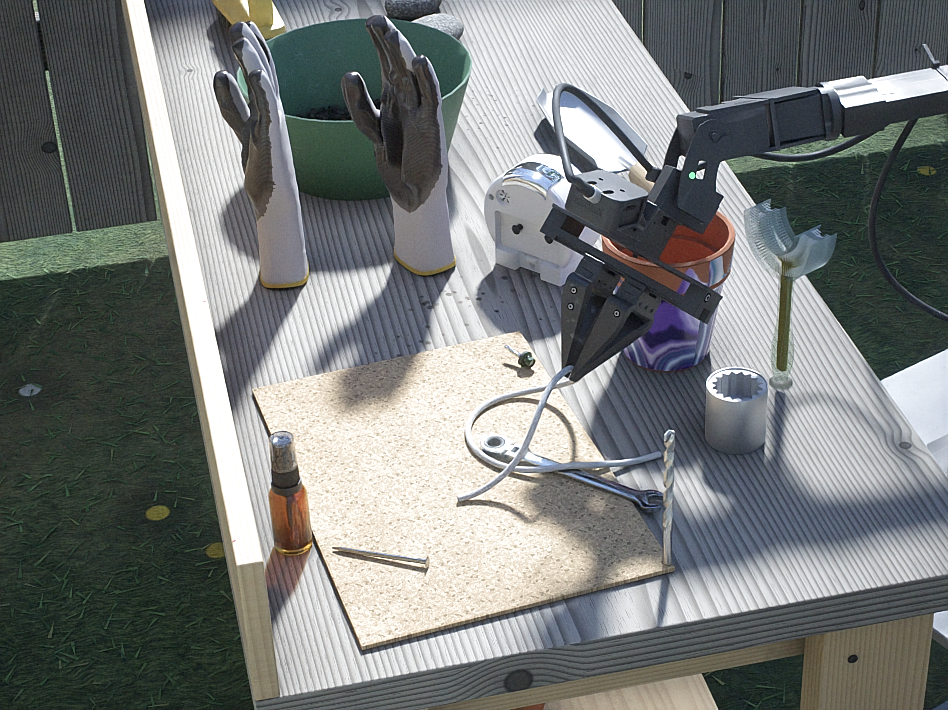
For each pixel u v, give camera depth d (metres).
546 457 1.549
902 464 1.532
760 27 3.505
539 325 1.715
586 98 1.506
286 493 1.438
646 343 1.632
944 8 3.568
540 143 1.993
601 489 1.510
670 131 2.004
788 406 1.601
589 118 2.015
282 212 1.741
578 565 1.440
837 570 1.431
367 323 1.728
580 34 2.204
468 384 1.637
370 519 1.493
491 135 2.012
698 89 3.545
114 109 3.315
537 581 1.427
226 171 1.970
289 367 1.676
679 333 1.619
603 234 1.536
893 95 1.535
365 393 1.632
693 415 1.596
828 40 3.550
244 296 1.773
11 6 3.178
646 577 1.430
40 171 3.346
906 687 1.529
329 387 1.641
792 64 3.560
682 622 1.391
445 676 1.367
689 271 1.574
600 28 2.215
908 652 1.508
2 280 3.396
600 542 1.460
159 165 1.732
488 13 2.260
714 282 1.594
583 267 1.530
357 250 1.832
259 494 1.532
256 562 1.277
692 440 1.568
